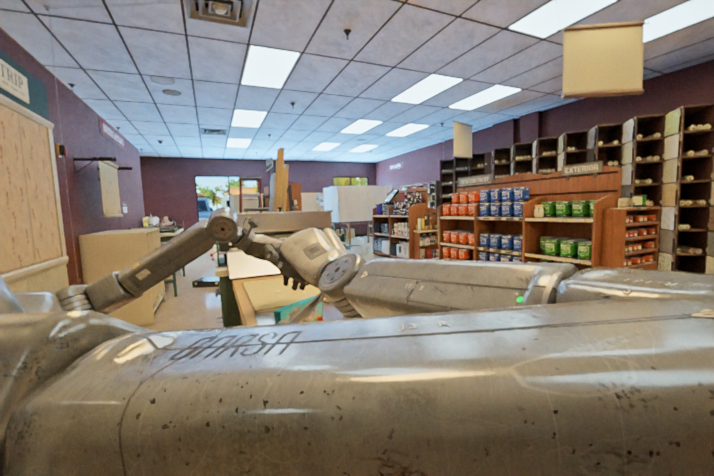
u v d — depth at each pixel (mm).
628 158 4538
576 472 84
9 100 1939
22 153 2090
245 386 108
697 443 79
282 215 1754
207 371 120
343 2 2853
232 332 168
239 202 6564
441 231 5482
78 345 148
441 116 6690
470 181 5245
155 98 5033
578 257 3429
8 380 128
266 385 107
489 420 88
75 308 785
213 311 3855
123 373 127
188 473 102
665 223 4257
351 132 7867
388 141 9092
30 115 2184
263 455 98
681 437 79
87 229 3400
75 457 109
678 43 3746
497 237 4415
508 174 7035
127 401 111
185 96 5006
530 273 255
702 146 4030
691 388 82
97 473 108
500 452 87
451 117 6794
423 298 312
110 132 4441
